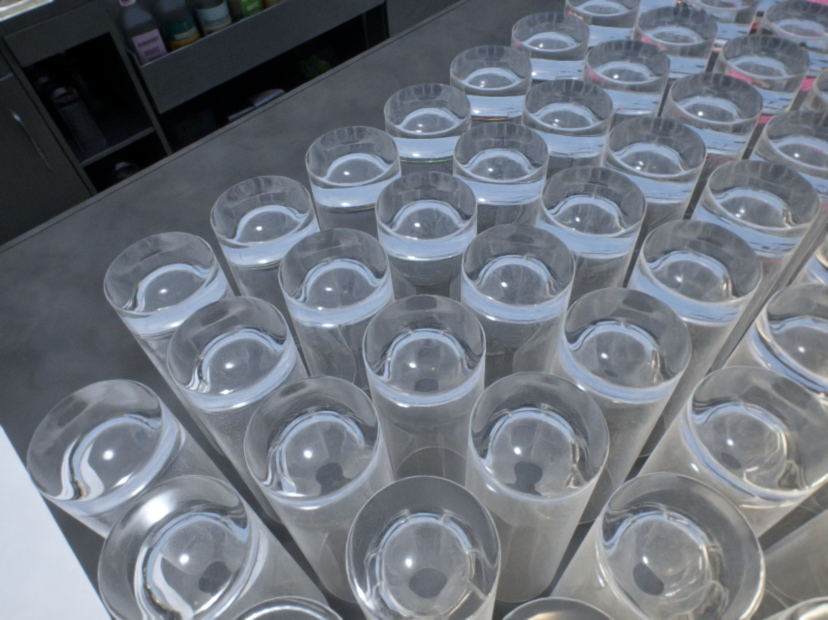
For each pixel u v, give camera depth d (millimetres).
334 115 667
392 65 725
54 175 1444
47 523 397
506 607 352
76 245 559
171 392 455
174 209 583
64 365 476
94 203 595
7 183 1379
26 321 505
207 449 424
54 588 371
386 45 756
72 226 576
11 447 433
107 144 1546
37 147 1343
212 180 608
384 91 691
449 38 757
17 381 468
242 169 616
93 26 1327
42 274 538
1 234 1433
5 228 1432
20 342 492
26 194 1422
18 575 377
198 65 1548
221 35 1547
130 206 589
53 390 462
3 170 1358
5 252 558
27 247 561
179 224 570
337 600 359
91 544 387
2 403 457
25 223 1458
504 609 352
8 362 480
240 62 1628
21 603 367
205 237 557
